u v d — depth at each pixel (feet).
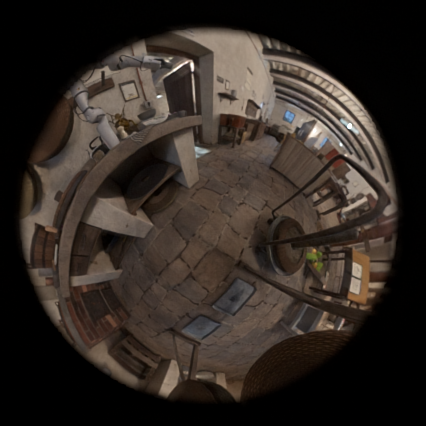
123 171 1.910
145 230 2.352
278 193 3.313
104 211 0.833
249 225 2.679
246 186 3.381
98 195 0.639
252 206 2.976
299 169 2.572
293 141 1.722
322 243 0.617
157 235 2.542
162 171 2.078
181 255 2.302
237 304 1.591
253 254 2.282
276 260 1.543
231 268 2.144
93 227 0.627
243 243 2.438
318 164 1.337
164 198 2.699
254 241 2.449
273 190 3.370
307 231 2.444
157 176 1.994
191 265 2.184
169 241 2.462
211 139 4.783
